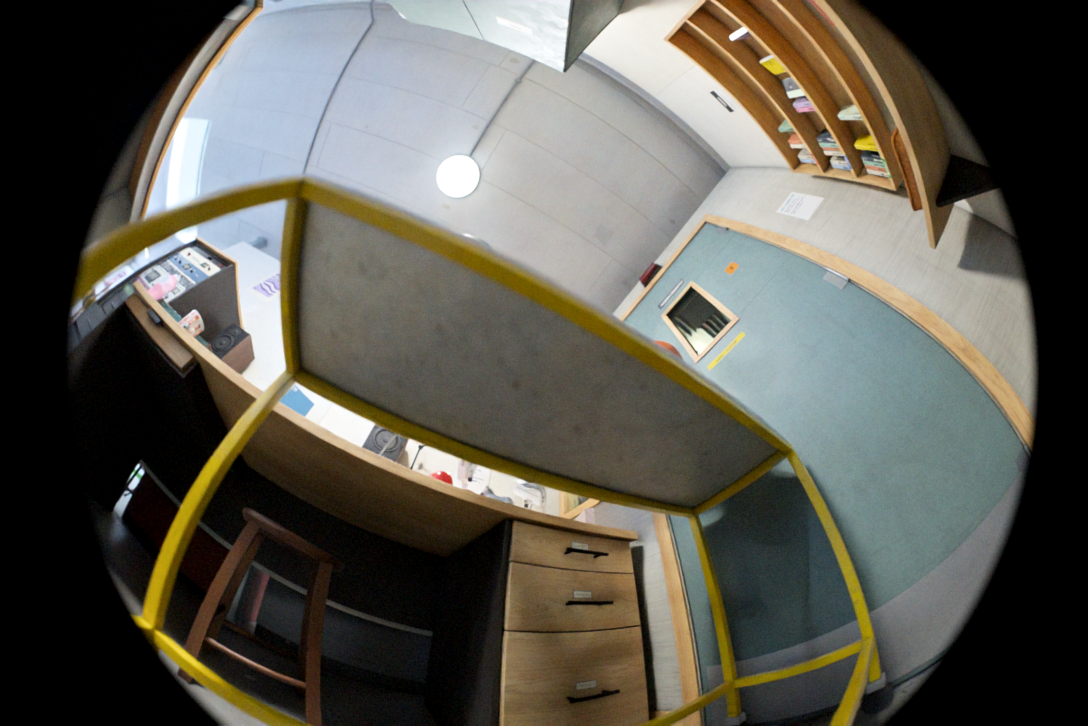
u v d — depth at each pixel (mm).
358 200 215
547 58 595
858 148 303
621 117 1318
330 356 366
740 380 817
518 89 1199
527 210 1758
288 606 530
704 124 1021
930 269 226
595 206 1736
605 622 562
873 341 408
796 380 619
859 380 430
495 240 1891
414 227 240
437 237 249
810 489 412
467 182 1548
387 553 907
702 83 683
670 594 633
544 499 1114
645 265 1999
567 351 364
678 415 442
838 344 515
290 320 301
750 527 559
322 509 845
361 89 1011
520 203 1725
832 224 577
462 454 470
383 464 576
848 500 354
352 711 234
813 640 227
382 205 234
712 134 1066
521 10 319
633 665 472
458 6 316
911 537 163
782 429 608
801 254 693
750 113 587
